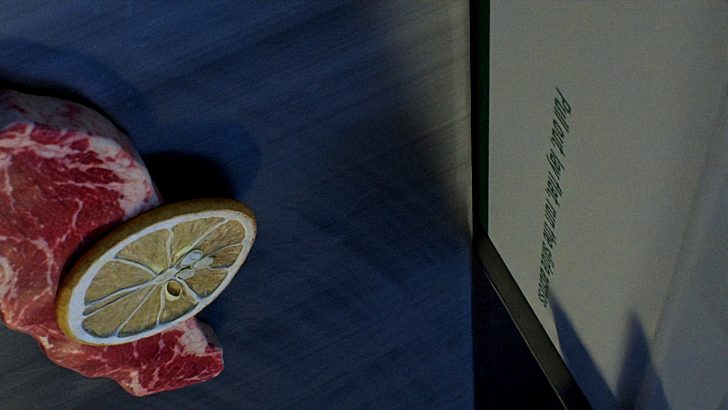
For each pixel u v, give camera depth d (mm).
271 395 414
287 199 322
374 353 424
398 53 292
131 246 283
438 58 301
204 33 257
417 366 450
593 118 267
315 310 379
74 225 272
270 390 411
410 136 324
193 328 334
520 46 291
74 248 279
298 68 280
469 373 478
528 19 278
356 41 281
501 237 383
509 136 330
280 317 372
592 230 299
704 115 217
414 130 322
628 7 227
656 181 249
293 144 303
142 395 352
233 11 255
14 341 318
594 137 271
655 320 285
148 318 312
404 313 409
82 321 296
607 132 263
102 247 278
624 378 327
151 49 254
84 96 256
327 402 440
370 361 428
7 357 323
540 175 319
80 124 249
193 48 259
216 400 399
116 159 261
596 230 297
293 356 398
